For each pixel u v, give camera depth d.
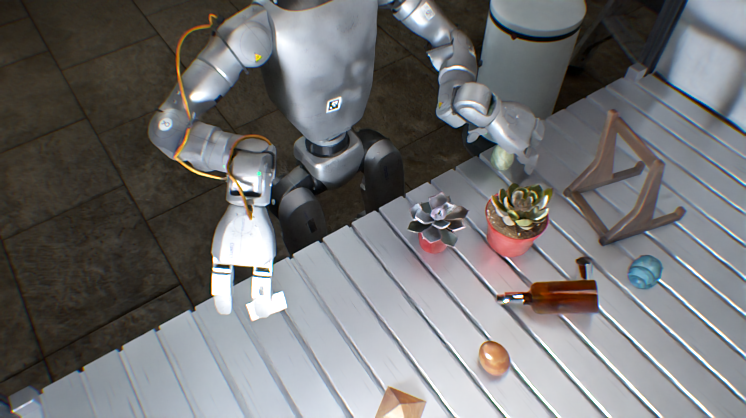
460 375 0.843
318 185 1.207
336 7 0.904
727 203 1.045
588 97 1.217
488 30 1.871
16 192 2.117
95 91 2.463
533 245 0.992
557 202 1.041
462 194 1.054
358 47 0.963
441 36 1.035
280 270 0.957
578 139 1.139
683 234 0.995
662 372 0.851
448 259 0.967
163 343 0.890
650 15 2.773
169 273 1.896
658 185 0.872
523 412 0.809
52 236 1.993
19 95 2.451
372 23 0.967
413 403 0.797
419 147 2.242
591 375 0.841
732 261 0.960
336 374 0.845
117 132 2.308
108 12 2.826
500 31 1.800
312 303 0.918
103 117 2.362
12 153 2.240
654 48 1.196
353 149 1.192
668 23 1.143
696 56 1.162
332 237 0.997
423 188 1.064
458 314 0.904
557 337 0.878
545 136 1.145
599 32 2.329
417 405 0.802
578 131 1.152
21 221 2.034
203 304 0.918
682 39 1.173
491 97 0.977
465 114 0.941
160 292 1.853
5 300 1.839
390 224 1.025
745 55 1.080
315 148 1.164
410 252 0.977
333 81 0.982
